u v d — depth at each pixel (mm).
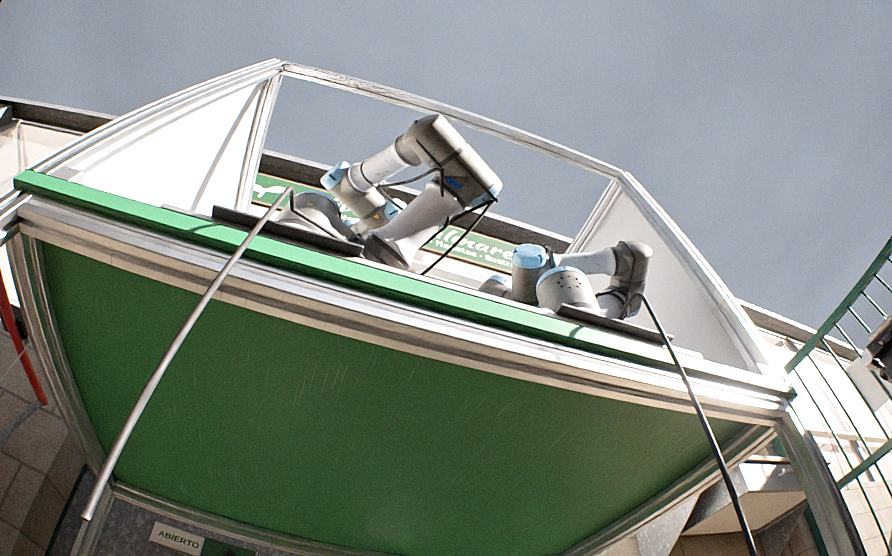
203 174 1083
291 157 2571
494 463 691
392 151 749
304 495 781
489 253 2438
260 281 433
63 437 912
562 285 738
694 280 944
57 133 2285
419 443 655
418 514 816
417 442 653
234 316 507
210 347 539
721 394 556
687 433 660
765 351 714
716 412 566
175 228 434
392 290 483
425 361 547
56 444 883
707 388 569
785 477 1157
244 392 592
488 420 619
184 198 1016
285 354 543
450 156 714
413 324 464
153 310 503
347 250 525
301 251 480
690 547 1319
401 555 982
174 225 435
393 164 763
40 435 873
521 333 515
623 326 597
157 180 829
